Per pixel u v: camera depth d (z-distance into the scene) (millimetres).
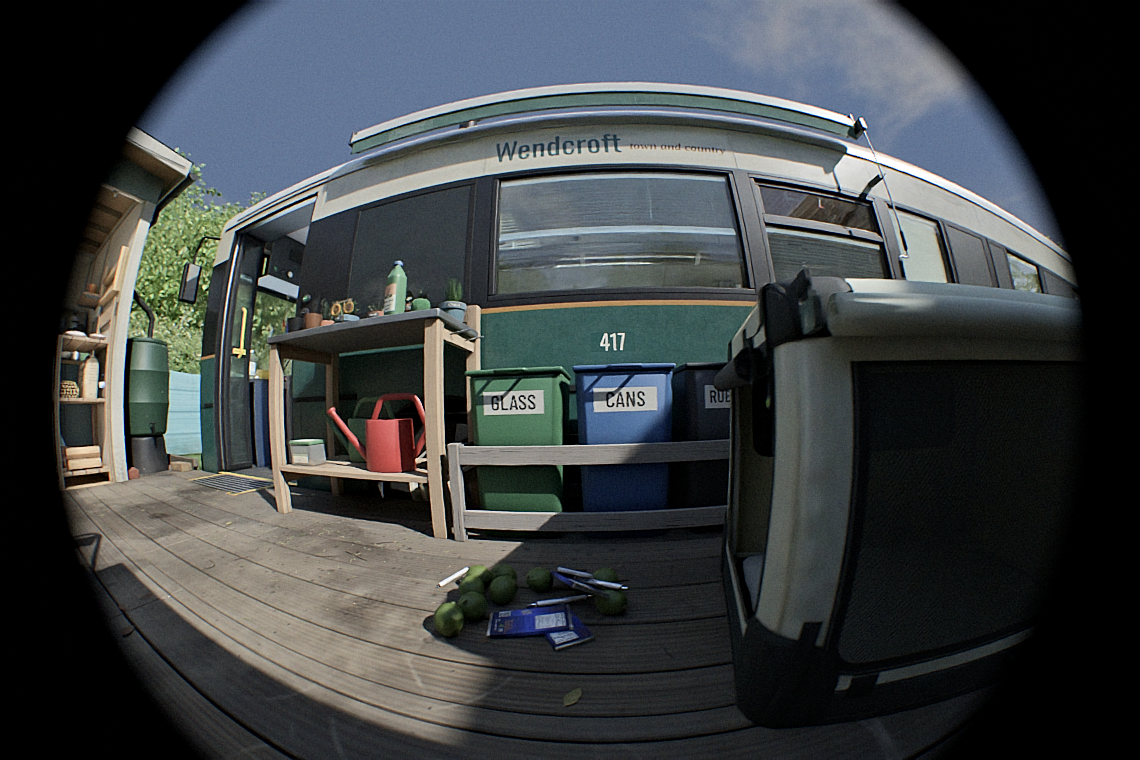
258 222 1731
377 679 387
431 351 1064
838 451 283
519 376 1070
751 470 822
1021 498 179
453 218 1556
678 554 900
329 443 1508
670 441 1052
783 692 273
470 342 1407
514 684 421
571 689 412
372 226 1598
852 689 242
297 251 2349
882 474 264
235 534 815
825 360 290
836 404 285
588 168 1508
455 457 1040
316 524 1062
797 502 308
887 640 237
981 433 213
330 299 1613
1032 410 176
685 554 895
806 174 1409
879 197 1363
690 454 992
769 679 290
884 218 1363
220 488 1316
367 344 1382
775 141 1423
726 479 1026
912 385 252
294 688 308
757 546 812
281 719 240
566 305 1506
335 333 1121
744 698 318
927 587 227
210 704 197
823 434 291
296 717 255
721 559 789
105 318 962
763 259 1434
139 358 1266
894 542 252
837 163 1388
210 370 1719
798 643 276
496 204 1543
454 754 270
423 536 1065
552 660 485
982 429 213
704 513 986
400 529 1116
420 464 1334
